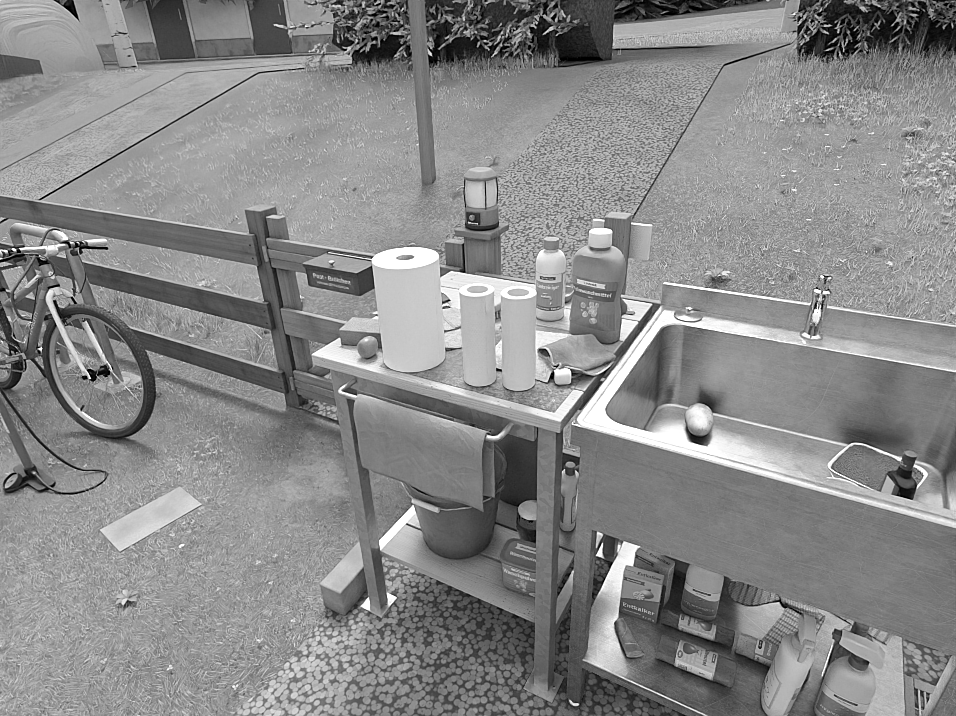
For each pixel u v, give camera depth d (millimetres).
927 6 4386
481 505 1240
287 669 1656
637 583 1469
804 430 1423
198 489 2348
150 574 1978
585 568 1292
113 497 2327
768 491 976
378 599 1796
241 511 2228
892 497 911
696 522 1079
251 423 2743
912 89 3868
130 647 1739
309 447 2562
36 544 2116
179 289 2847
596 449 1114
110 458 2539
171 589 1920
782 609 1527
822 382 1363
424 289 1236
